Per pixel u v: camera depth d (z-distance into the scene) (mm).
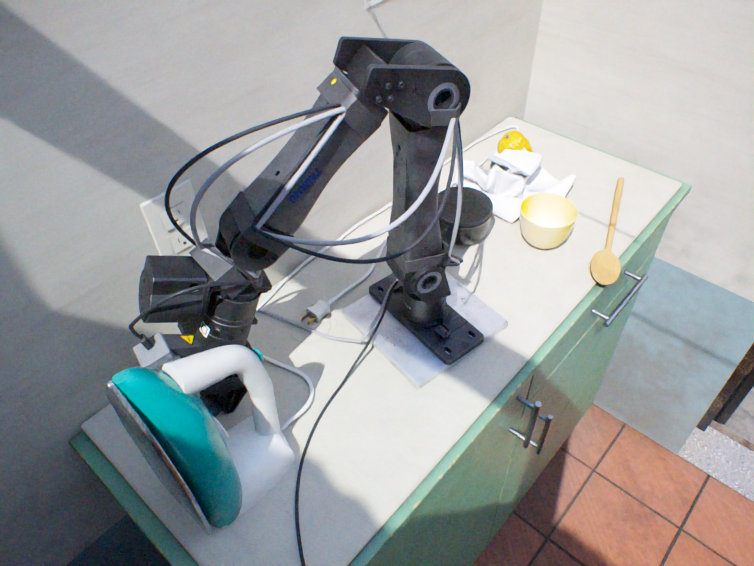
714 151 1146
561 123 1342
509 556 1503
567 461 1681
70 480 836
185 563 676
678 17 1058
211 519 662
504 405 820
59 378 739
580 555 1501
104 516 929
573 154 1218
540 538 1533
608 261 986
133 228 718
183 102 688
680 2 1042
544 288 953
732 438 1721
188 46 660
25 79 550
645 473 1652
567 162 1198
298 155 603
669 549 1511
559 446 1603
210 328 691
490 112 1265
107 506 923
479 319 889
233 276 652
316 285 967
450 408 800
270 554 670
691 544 1515
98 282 716
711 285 1313
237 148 782
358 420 789
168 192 520
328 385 829
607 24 1149
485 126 1278
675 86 1128
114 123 636
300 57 791
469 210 988
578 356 1162
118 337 780
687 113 1141
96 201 663
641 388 1640
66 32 558
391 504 709
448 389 821
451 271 983
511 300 935
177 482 561
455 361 834
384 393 818
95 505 901
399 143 662
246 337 722
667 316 1442
